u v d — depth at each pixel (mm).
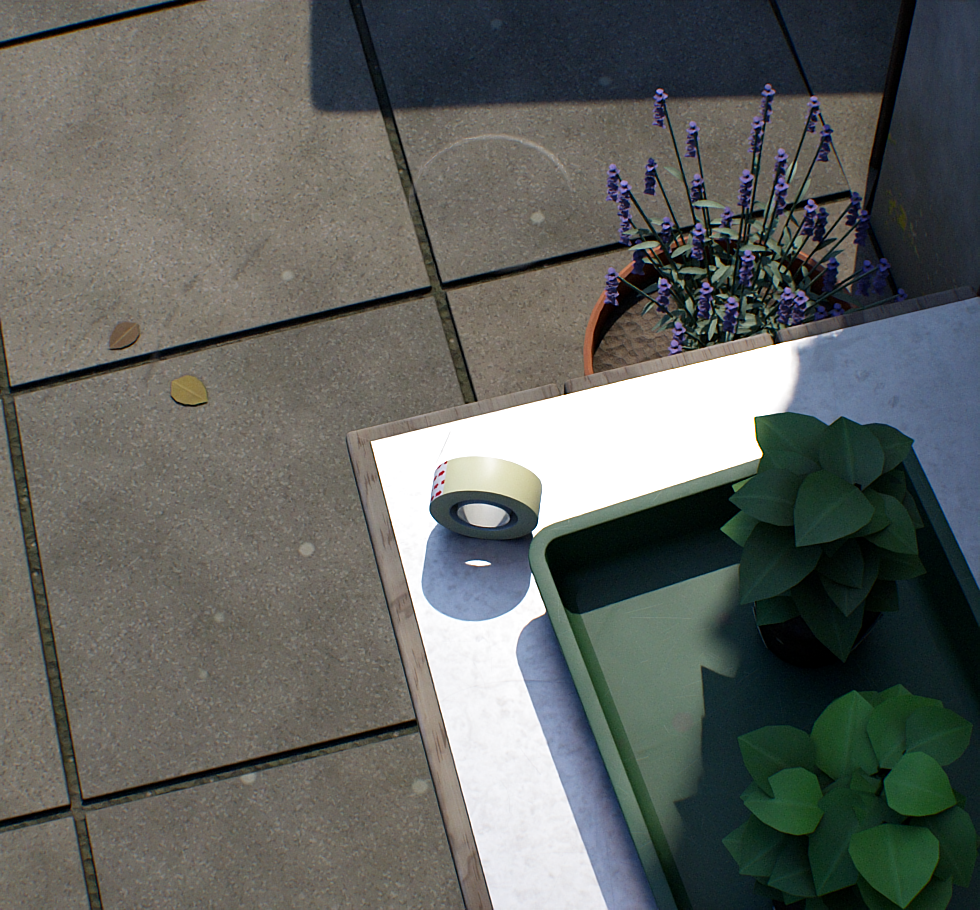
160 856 1868
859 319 1110
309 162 2221
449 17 2308
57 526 2028
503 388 2084
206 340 2123
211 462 2056
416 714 1016
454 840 984
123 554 2012
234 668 1953
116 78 2285
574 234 2167
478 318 2123
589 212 2179
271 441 2065
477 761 1001
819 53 2269
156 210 2199
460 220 2179
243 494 2038
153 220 2193
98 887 1857
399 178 2207
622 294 1888
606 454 1076
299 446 2061
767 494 883
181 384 2097
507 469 1014
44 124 2259
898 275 2111
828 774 841
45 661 1964
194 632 1971
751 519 923
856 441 901
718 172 2198
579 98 2249
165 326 2131
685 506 1024
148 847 1873
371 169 2214
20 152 2242
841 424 910
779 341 1108
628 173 2201
